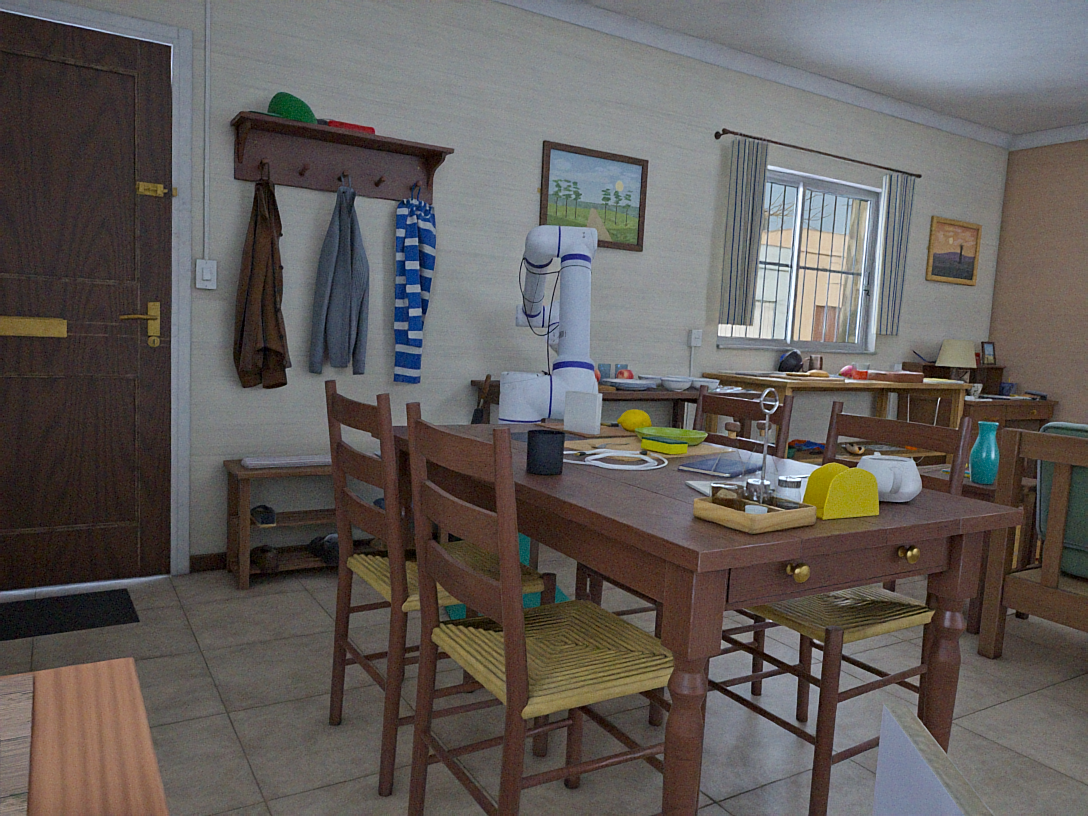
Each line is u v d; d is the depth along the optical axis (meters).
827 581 1.417
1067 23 3.769
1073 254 5.482
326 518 3.299
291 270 3.338
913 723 0.507
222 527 3.315
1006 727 2.290
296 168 3.281
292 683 2.332
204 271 3.146
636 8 3.855
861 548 1.341
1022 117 5.301
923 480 1.963
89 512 3.056
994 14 3.711
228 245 3.201
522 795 1.833
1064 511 2.605
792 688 2.474
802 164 4.786
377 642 2.661
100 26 2.883
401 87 3.487
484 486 1.866
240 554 3.078
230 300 3.229
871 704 2.392
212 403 3.239
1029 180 5.723
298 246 3.341
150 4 2.967
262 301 3.161
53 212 2.886
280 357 3.230
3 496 2.908
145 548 3.160
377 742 2.030
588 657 1.504
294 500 3.455
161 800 0.486
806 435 5.080
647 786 1.896
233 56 3.131
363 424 1.781
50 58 2.822
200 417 3.222
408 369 3.519
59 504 3.002
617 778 1.923
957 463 1.888
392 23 3.435
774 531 1.298
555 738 2.096
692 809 1.289
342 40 3.336
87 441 3.025
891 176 5.065
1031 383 5.725
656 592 1.335
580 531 1.527
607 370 4.227
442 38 3.556
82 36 2.859
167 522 3.191
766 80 4.563
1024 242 5.757
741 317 4.481
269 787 1.813
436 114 3.582
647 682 1.436
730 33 4.109
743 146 4.366
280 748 1.978
